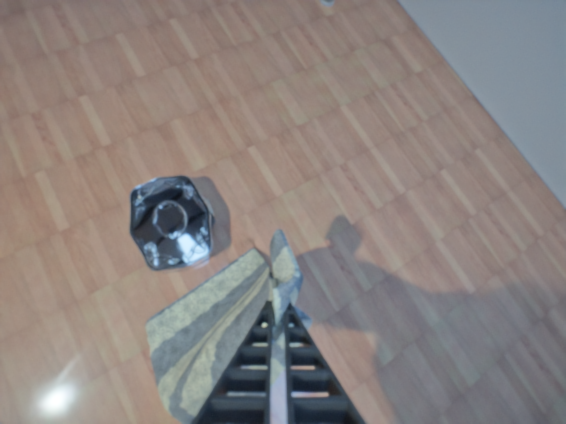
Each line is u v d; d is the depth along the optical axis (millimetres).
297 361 167
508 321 395
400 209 418
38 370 294
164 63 424
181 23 450
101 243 339
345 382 339
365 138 444
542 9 385
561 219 461
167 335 314
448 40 503
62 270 324
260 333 177
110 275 331
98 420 290
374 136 448
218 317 314
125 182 364
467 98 504
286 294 190
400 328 368
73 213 343
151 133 389
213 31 455
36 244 327
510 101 465
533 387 374
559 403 374
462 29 477
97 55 410
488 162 470
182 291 338
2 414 279
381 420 333
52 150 361
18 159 351
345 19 511
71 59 401
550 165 459
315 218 392
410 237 408
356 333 357
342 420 142
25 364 294
